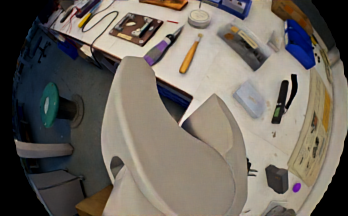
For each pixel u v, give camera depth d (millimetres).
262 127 330
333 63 288
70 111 1039
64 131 1161
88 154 1119
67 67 1305
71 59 1323
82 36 403
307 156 296
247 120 335
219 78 355
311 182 266
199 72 359
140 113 57
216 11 401
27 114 1219
